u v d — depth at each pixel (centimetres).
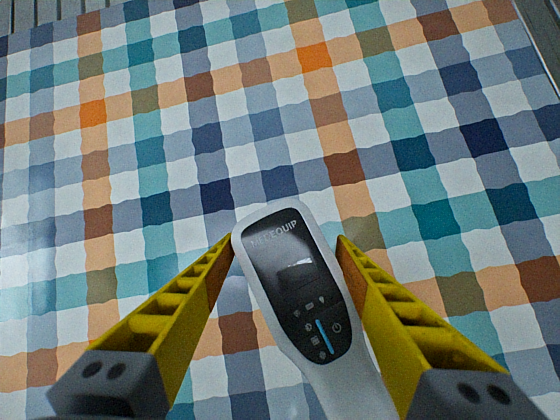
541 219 24.2
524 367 22.0
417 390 6.3
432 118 27.2
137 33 34.0
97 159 30.9
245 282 26.1
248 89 30.4
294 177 27.7
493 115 26.5
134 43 33.7
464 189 25.5
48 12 36.6
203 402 24.3
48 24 35.9
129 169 30.1
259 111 29.7
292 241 14.2
